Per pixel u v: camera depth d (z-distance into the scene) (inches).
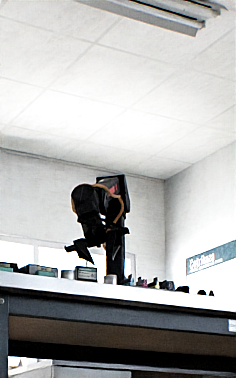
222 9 171.68
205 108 215.65
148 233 260.27
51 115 218.86
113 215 96.96
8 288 71.12
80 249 83.26
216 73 197.58
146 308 79.05
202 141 236.37
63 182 248.53
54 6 169.81
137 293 76.60
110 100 210.50
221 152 241.01
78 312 75.42
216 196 241.13
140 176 261.38
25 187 242.05
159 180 264.67
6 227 236.89
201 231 246.02
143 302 76.87
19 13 172.27
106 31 178.86
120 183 96.37
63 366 153.82
